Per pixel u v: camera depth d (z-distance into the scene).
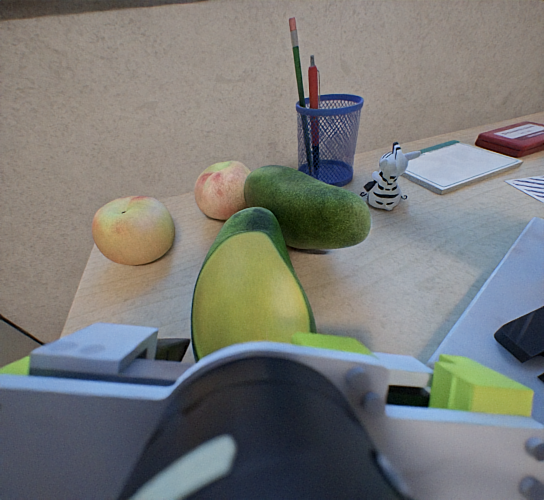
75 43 0.335
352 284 0.209
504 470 0.065
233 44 0.388
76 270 0.550
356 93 0.497
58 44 0.330
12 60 0.326
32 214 0.451
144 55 0.364
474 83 0.568
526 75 0.599
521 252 0.205
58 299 0.583
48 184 0.429
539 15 0.514
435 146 0.386
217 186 0.254
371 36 0.441
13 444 0.055
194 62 0.387
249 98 0.443
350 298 0.199
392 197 0.275
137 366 0.071
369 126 0.553
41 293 0.559
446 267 0.214
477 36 0.501
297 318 0.141
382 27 0.438
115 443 0.057
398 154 0.236
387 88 0.511
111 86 0.374
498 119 0.661
